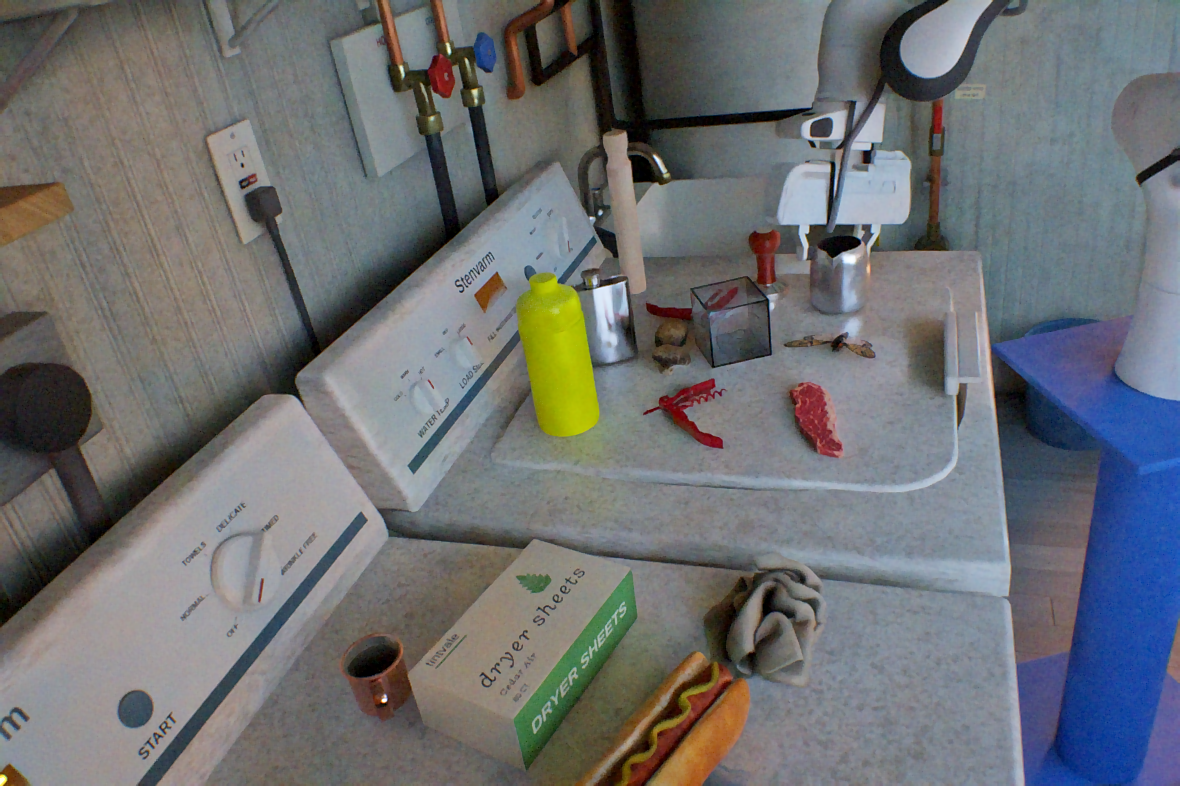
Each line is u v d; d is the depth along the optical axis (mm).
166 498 732
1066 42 2150
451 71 1187
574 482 955
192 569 721
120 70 816
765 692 686
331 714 730
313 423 871
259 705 747
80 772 607
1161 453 1088
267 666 756
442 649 696
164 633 687
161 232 869
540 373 987
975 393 991
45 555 761
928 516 829
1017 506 2215
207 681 705
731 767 635
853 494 872
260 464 803
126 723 640
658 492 918
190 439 913
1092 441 2340
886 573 799
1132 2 2066
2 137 711
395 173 1248
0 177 711
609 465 962
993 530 801
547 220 1325
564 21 1754
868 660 698
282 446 829
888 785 605
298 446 844
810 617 719
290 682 767
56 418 684
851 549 806
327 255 1112
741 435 975
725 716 624
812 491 884
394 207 1248
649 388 1090
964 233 2453
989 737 624
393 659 748
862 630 724
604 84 1955
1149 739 1605
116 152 817
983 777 599
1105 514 1328
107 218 810
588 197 1774
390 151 1199
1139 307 1190
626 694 703
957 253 1306
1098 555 1366
